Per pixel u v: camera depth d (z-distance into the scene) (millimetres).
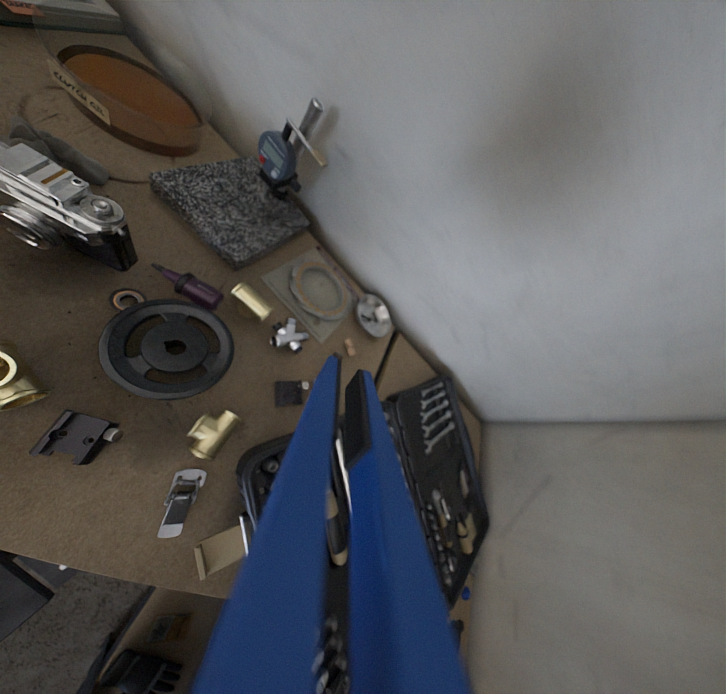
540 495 591
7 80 205
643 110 206
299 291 396
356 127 317
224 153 376
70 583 588
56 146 205
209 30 283
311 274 441
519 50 210
